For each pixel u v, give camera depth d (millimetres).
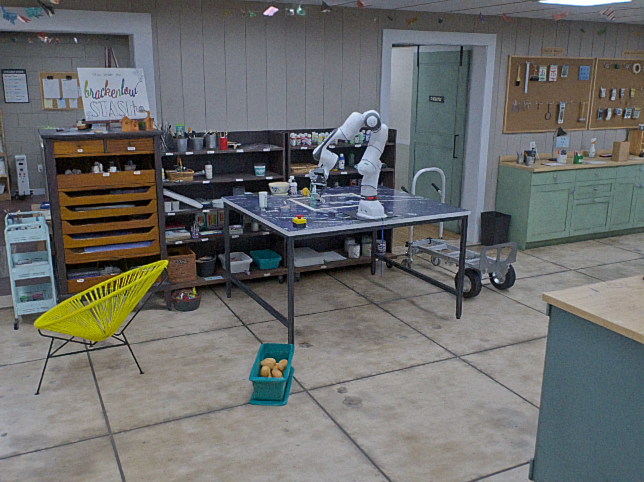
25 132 9423
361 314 4975
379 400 3666
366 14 5929
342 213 4454
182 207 5354
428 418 3479
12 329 4626
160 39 5185
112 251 4728
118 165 4736
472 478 2965
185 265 5275
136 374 3955
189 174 5198
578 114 7361
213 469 3014
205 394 3716
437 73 7523
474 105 6867
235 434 3308
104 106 4653
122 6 5003
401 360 4181
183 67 5317
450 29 6366
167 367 4052
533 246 6924
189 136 5439
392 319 4879
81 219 4872
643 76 7679
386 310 5066
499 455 3146
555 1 5179
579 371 2625
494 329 4705
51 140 4358
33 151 9530
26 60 9208
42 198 9398
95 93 4610
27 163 9533
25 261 4893
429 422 3439
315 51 5794
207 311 5009
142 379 3891
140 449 3169
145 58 5150
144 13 5065
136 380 3878
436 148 7698
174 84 5317
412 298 5341
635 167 7237
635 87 7663
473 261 5481
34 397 3665
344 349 4340
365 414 3514
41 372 3970
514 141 7069
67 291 4643
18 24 4704
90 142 4482
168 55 5241
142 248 4822
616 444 2493
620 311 2533
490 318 4917
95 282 4727
